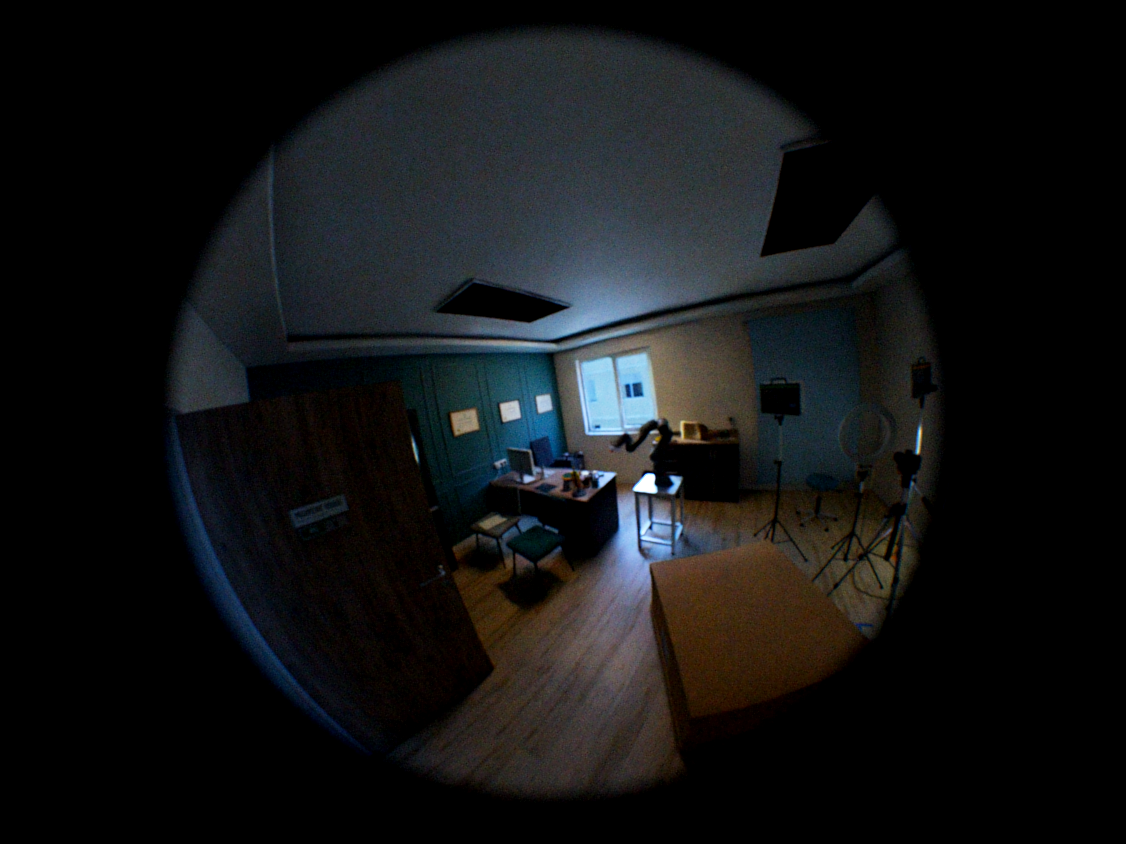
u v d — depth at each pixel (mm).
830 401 2205
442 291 1615
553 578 2278
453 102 389
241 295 628
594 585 2092
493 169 676
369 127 377
